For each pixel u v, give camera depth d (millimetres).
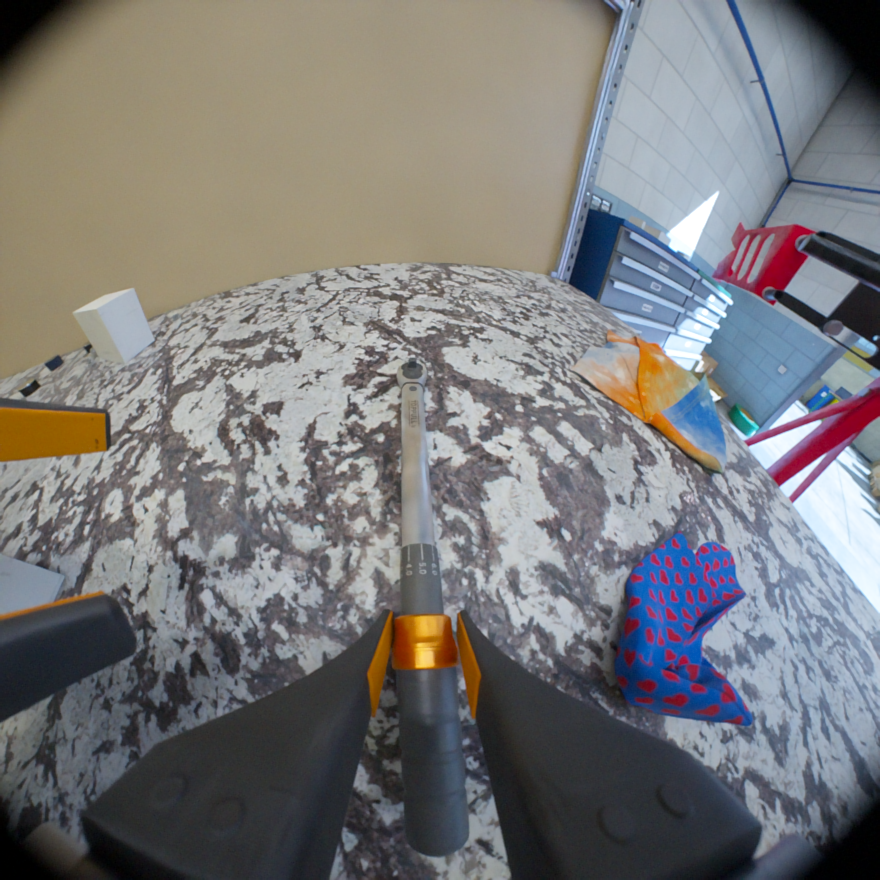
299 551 139
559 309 428
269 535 142
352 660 64
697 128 536
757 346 1454
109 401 198
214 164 229
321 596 125
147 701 59
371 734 79
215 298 400
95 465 141
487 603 130
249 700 78
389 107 249
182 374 235
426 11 129
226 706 72
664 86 413
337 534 149
